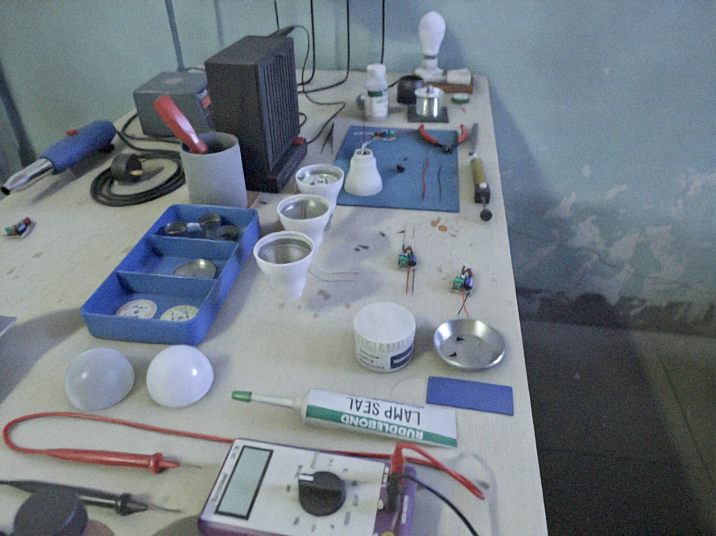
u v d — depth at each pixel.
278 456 0.379
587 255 1.507
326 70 1.287
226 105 0.706
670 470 1.248
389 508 0.342
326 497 0.349
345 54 1.281
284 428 0.440
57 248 0.661
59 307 0.568
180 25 1.301
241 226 0.685
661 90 1.220
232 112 0.710
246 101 0.697
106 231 0.693
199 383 0.457
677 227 1.414
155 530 0.371
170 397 0.448
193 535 0.368
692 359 1.537
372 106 0.991
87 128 0.851
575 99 1.261
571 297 1.601
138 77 1.398
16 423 0.446
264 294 0.584
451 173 0.819
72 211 0.736
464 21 1.198
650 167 1.330
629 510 1.169
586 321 1.646
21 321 0.550
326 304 0.570
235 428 0.440
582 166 1.355
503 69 1.246
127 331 0.512
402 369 0.493
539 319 1.669
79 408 0.457
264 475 0.367
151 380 0.451
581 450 1.293
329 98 1.118
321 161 0.864
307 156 0.880
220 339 0.527
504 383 0.478
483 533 0.368
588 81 1.233
